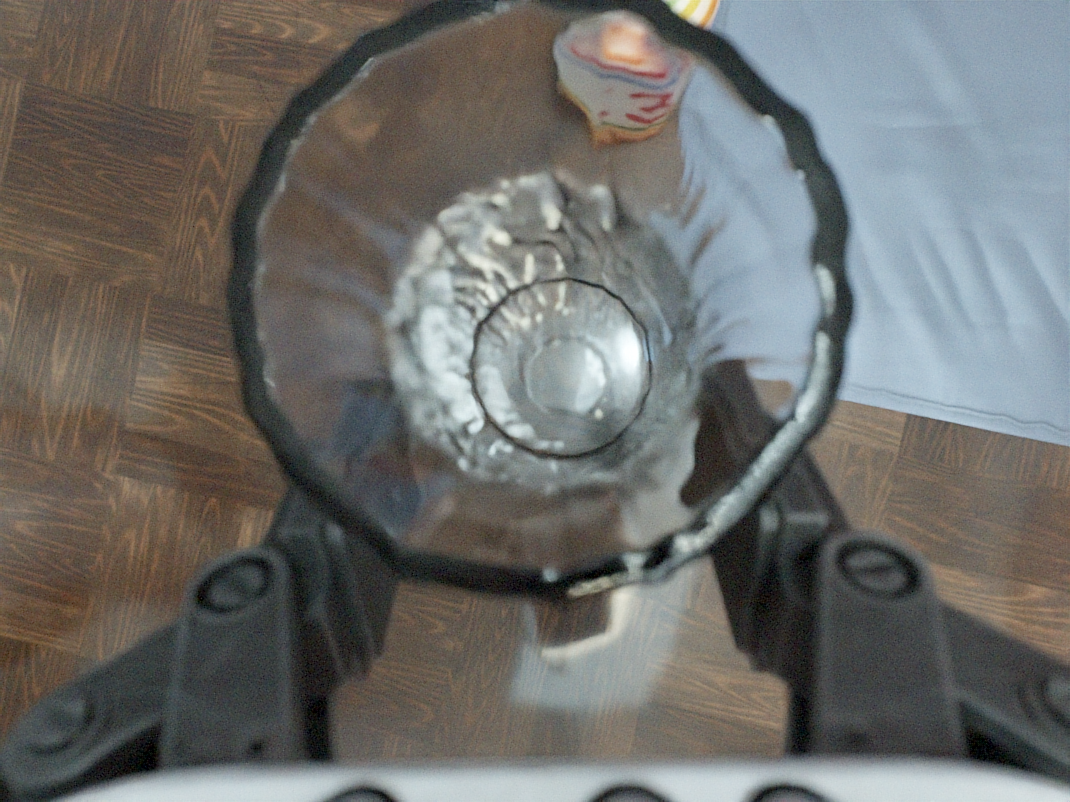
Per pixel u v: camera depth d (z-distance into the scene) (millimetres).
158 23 285
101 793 53
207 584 82
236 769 58
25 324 285
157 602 280
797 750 80
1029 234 262
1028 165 263
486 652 271
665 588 268
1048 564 260
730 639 266
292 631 76
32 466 284
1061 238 261
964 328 263
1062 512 260
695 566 267
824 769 52
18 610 283
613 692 268
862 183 266
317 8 281
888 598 75
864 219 266
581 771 53
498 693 271
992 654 72
